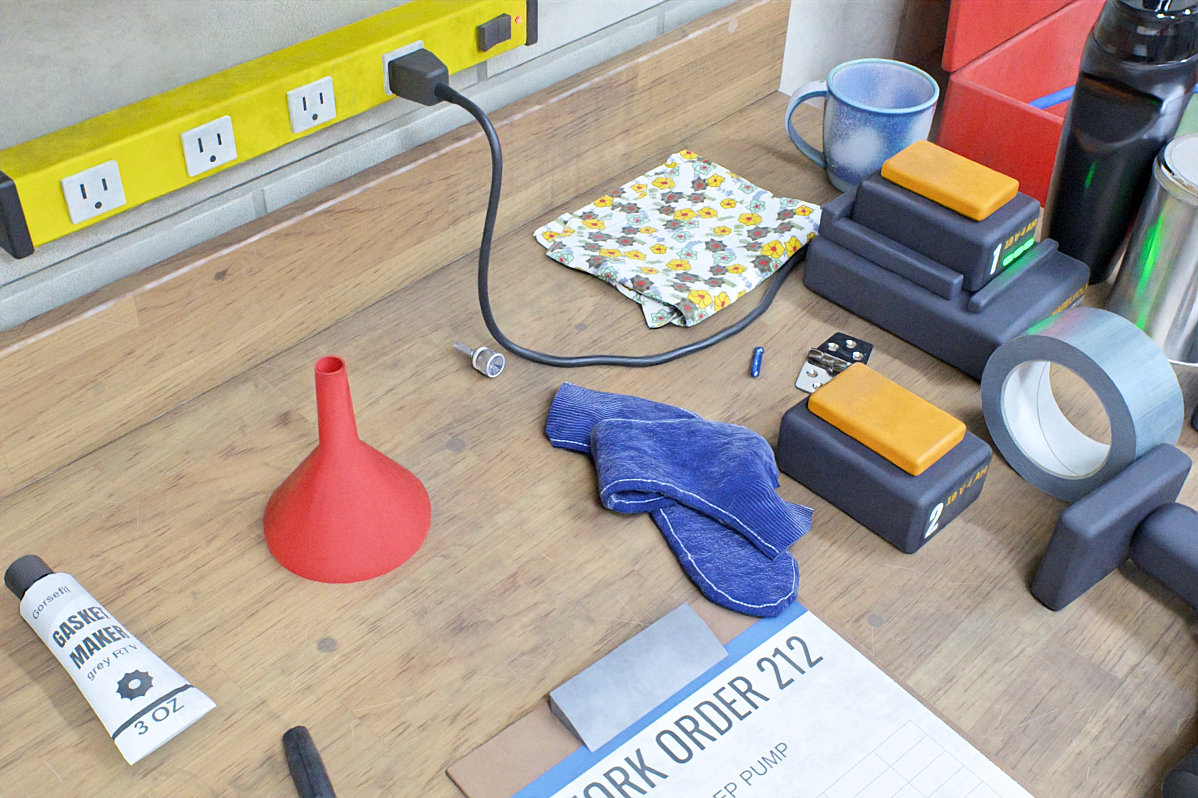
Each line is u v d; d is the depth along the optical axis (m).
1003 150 1.302
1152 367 0.805
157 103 0.795
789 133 1.122
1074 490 0.845
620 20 1.097
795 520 0.810
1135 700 0.744
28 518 0.812
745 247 1.051
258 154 0.837
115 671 0.701
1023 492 0.866
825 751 0.703
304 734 0.688
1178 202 0.916
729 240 1.059
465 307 0.991
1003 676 0.752
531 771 0.688
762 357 0.961
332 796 0.662
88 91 0.772
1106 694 0.746
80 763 0.685
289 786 0.680
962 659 0.760
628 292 1.008
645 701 0.720
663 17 1.138
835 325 0.994
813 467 0.842
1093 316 0.829
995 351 0.853
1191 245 0.922
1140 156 0.958
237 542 0.804
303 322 0.942
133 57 0.783
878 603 0.789
